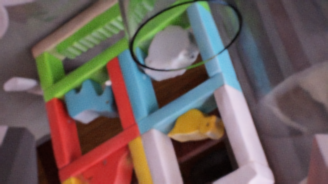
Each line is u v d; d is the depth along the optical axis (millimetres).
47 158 1172
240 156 515
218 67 544
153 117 563
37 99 723
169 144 570
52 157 1168
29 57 669
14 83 616
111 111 591
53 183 1162
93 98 603
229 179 515
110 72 596
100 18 619
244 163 512
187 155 1095
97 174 578
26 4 613
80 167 585
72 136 614
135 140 565
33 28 639
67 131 612
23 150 179
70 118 621
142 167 555
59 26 646
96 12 621
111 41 682
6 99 710
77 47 633
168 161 556
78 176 589
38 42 656
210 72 546
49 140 1174
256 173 506
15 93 706
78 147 614
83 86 612
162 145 560
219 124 548
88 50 684
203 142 1084
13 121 742
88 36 624
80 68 613
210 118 542
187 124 551
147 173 551
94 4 625
